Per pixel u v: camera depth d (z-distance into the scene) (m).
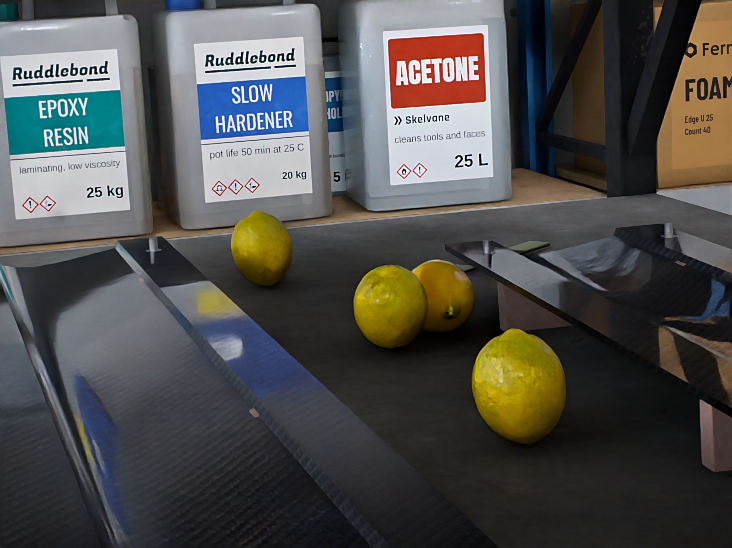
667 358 1.037
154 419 1.018
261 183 3.001
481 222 1.893
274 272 1.558
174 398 1.055
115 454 0.953
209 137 2.957
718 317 1.206
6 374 1.086
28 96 2.860
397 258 1.696
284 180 3.012
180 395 1.059
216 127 2.958
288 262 1.567
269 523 0.809
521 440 1.021
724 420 0.958
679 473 0.965
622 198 2.016
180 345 1.183
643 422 1.071
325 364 1.269
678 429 1.052
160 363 1.146
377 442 0.891
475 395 1.021
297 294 1.541
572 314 1.175
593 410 1.105
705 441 0.969
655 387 1.154
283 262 1.558
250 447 0.928
